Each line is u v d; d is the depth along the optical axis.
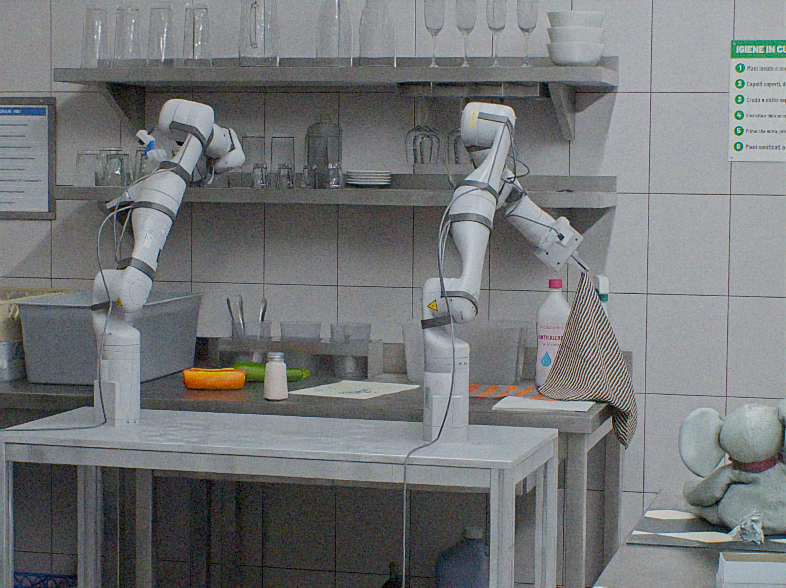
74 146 5.253
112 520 4.568
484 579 4.874
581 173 4.918
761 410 2.877
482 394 4.599
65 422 4.170
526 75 4.629
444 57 4.968
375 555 5.115
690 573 2.623
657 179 4.872
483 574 4.853
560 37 4.716
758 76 4.793
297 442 3.909
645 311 4.900
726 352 4.857
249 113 5.125
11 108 5.286
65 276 5.282
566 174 4.928
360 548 5.124
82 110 5.241
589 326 4.498
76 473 5.311
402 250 5.045
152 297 5.166
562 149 4.926
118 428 4.085
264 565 5.193
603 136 4.899
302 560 5.166
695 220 4.855
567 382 4.514
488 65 4.941
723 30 4.809
